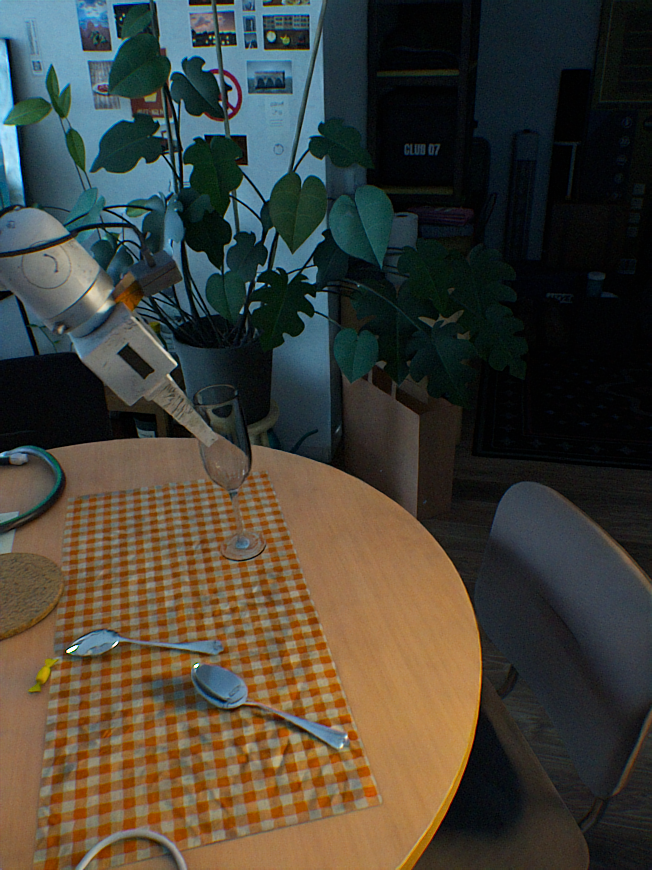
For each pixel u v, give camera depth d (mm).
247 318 2253
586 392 3350
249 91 2341
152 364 756
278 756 842
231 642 1000
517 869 1014
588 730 1003
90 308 727
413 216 2672
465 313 1953
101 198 2022
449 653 973
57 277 702
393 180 3233
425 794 796
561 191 4188
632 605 940
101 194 2600
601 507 2567
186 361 2204
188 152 1840
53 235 694
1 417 1658
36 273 692
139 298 768
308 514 1260
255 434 2284
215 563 1149
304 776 818
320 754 842
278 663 965
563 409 3210
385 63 3038
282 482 1351
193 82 1876
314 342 2674
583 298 3602
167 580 1117
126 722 889
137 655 984
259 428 2283
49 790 812
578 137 4062
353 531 1214
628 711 920
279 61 2283
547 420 3126
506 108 4212
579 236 3986
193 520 1252
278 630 1018
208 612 1053
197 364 2179
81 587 1109
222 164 1867
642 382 3426
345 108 2672
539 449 2917
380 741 857
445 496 2543
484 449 2928
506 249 4358
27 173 2625
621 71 3856
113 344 730
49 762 843
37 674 943
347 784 808
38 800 803
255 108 2361
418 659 966
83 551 1185
